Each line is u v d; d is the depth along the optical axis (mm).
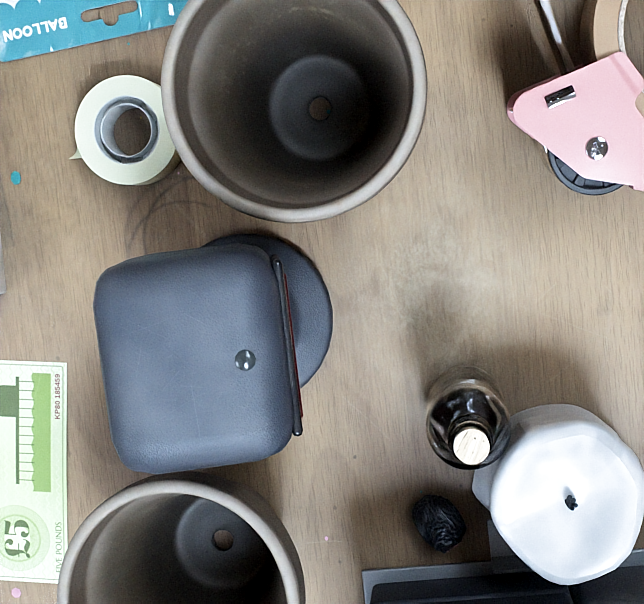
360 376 526
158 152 506
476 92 505
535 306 512
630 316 508
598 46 438
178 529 538
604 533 448
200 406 368
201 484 440
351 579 538
